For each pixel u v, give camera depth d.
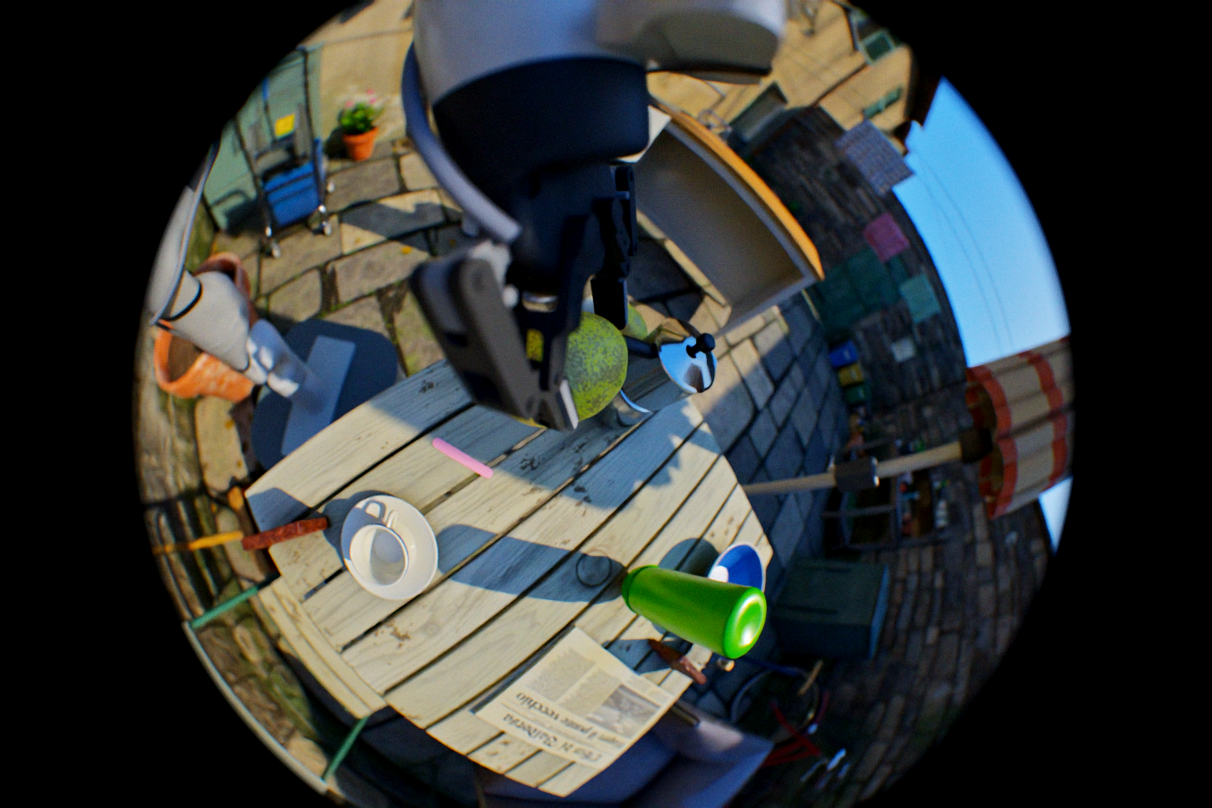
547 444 0.367
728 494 0.521
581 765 0.214
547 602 0.304
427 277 0.056
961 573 0.680
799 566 1.704
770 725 0.925
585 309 0.460
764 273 1.481
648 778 0.381
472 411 0.330
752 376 2.019
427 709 0.174
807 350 3.036
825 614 1.178
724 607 0.195
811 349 3.161
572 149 0.052
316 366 0.499
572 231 0.083
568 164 0.057
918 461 0.363
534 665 0.260
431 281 0.056
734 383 1.856
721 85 1.597
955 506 1.144
